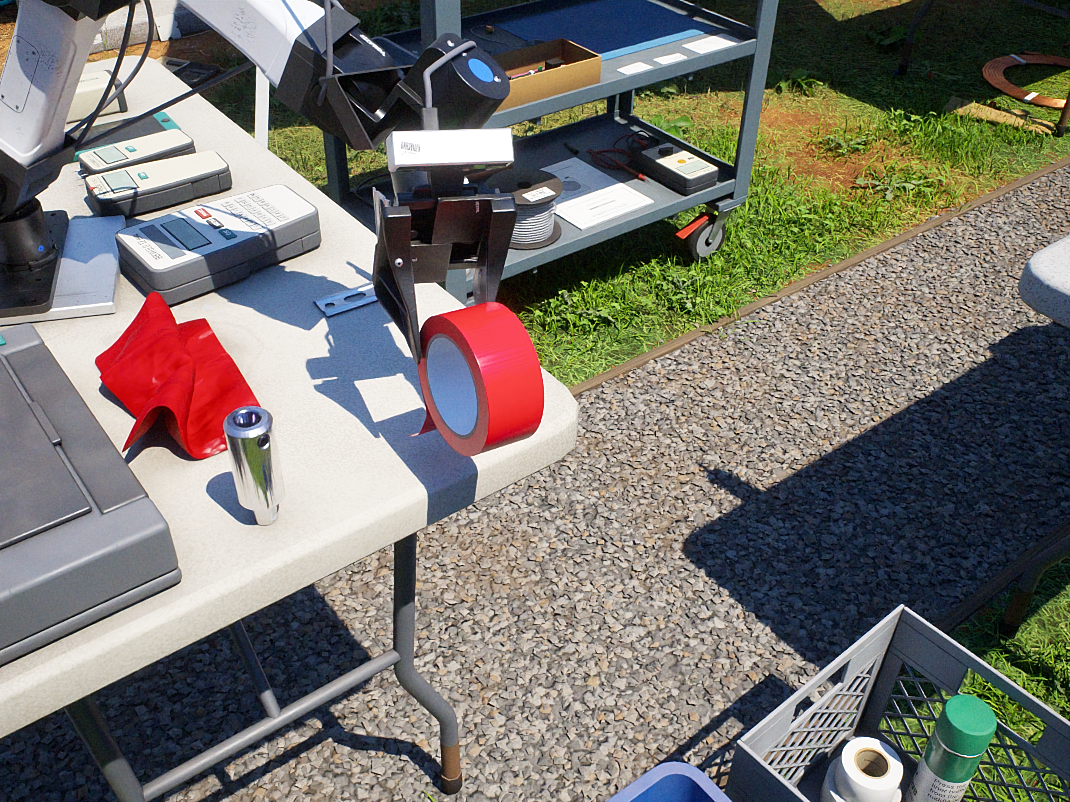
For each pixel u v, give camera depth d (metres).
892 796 1.407
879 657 1.447
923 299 2.521
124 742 1.544
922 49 3.813
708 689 1.632
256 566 0.820
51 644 0.757
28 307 1.049
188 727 1.562
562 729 1.578
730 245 2.641
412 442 0.937
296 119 3.232
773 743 1.323
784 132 3.232
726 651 1.697
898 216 2.833
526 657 1.674
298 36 0.831
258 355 1.033
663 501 1.963
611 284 2.536
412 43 2.276
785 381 2.257
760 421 2.151
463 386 0.858
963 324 2.442
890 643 1.450
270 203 1.175
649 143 2.572
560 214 2.371
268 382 1.000
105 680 0.774
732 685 1.639
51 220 1.182
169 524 0.852
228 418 0.795
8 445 0.814
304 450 0.925
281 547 0.835
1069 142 3.223
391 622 1.728
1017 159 3.123
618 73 2.168
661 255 2.594
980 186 2.980
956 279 2.595
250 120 3.212
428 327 0.819
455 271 2.082
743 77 3.569
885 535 1.906
